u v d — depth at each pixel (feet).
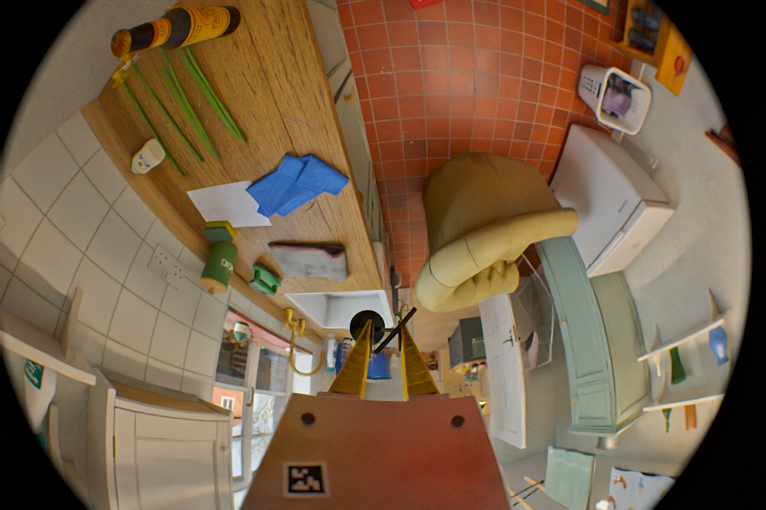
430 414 0.259
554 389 5.873
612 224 2.481
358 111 3.121
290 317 3.835
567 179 3.766
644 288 2.411
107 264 0.954
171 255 1.742
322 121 1.221
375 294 5.090
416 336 17.130
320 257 2.392
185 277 1.949
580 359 3.473
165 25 0.231
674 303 1.366
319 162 1.438
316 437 0.222
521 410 3.937
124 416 0.532
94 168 0.723
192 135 1.158
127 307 1.127
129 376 0.938
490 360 7.090
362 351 0.535
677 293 1.310
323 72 0.991
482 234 2.902
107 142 0.780
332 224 2.026
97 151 0.710
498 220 3.150
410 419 0.254
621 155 2.245
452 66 2.832
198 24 0.353
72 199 0.549
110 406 0.462
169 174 1.407
